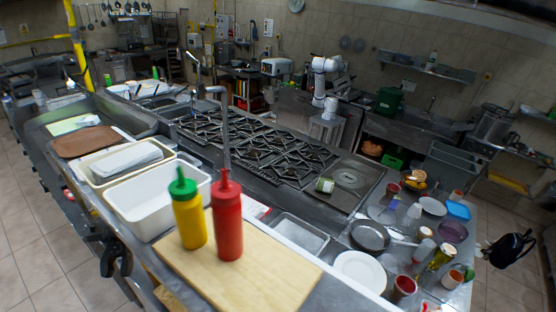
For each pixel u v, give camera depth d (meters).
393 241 1.304
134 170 0.585
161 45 5.769
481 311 1.992
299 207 1.510
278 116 4.176
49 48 3.999
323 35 3.714
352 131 3.531
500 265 2.378
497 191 3.293
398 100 3.127
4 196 2.353
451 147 2.664
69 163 0.679
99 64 4.337
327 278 0.496
